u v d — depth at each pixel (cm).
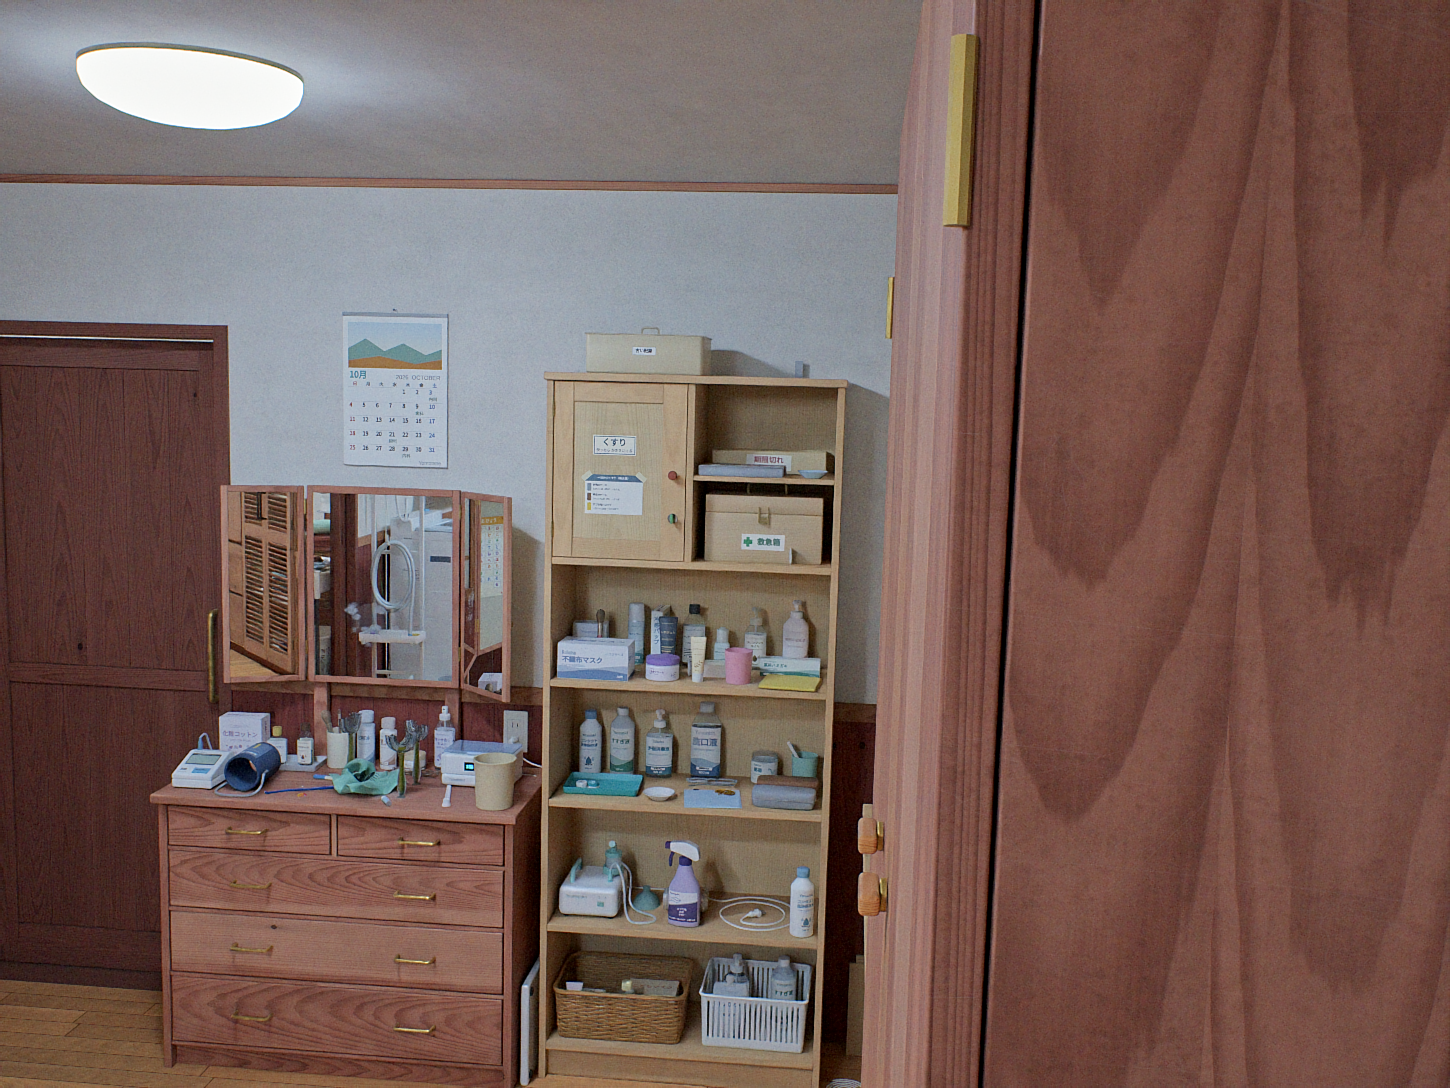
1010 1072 46.8
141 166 357.1
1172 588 44.4
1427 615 43.7
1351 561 43.7
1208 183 42.8
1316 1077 45.8
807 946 344.9
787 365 361.8
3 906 414.4
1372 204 42.4
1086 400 44.0
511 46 219.8
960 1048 47.1
